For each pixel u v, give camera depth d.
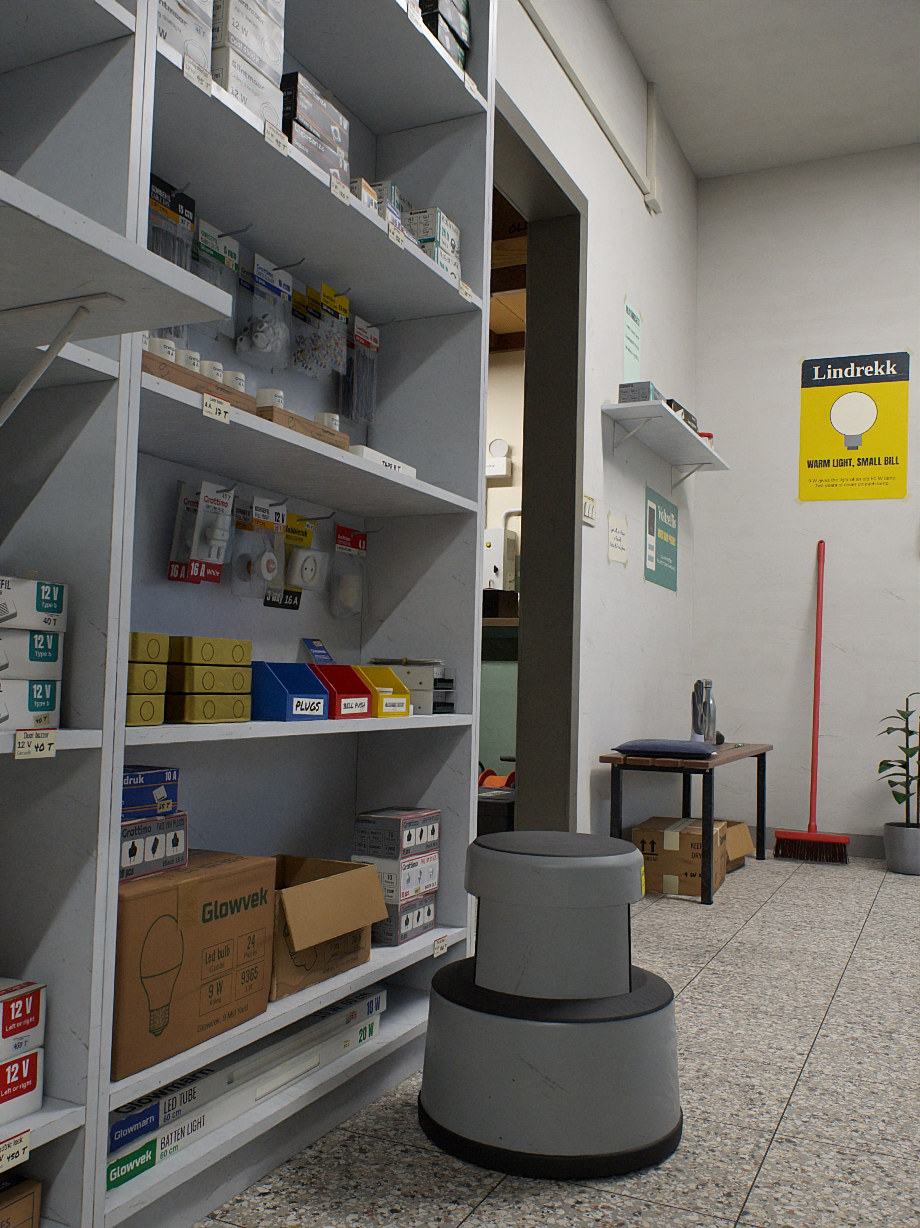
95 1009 1.107
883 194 4.445
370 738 2.046
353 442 2.047
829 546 4.445
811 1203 1.389
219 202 1.577
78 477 1.156
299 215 1.615
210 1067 1.372
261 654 1.777
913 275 4.374
